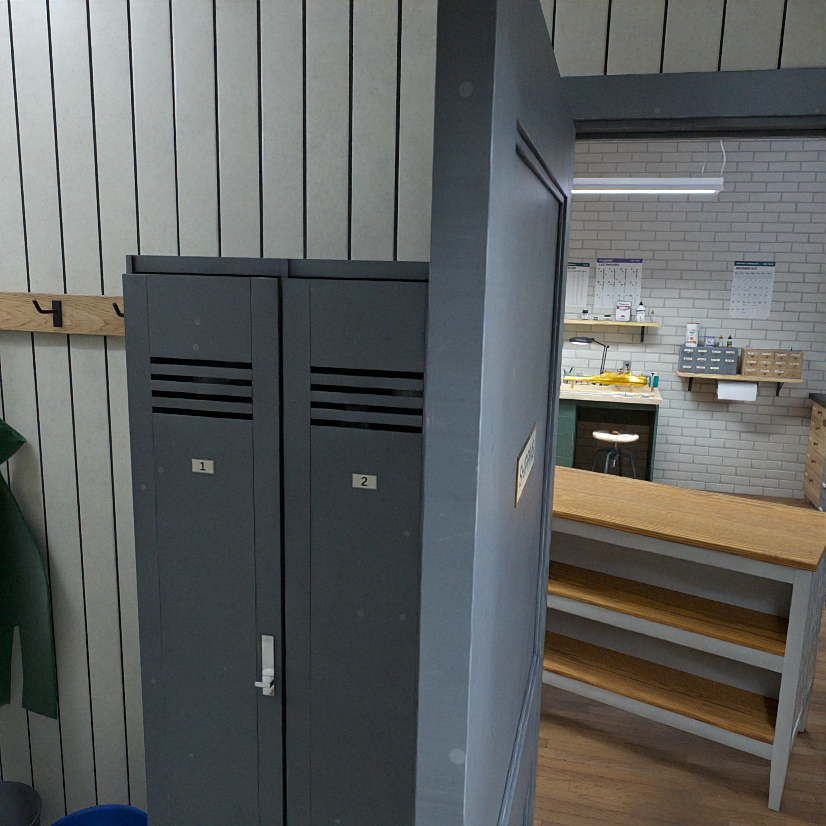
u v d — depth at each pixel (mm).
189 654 1482
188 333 1359
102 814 1985
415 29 1490
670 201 6140
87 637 1950
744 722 2708
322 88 1555
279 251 1639
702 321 6241
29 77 1709
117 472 1838
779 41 1345
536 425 1206
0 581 1963
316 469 1346
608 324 6225
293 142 1589
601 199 6262
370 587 1361
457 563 591
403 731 1397
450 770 625
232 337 1340
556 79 977
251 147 1613
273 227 1633
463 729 615
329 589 1382
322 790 1463
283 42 1557
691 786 2759
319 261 1301
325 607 1391
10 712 2057
